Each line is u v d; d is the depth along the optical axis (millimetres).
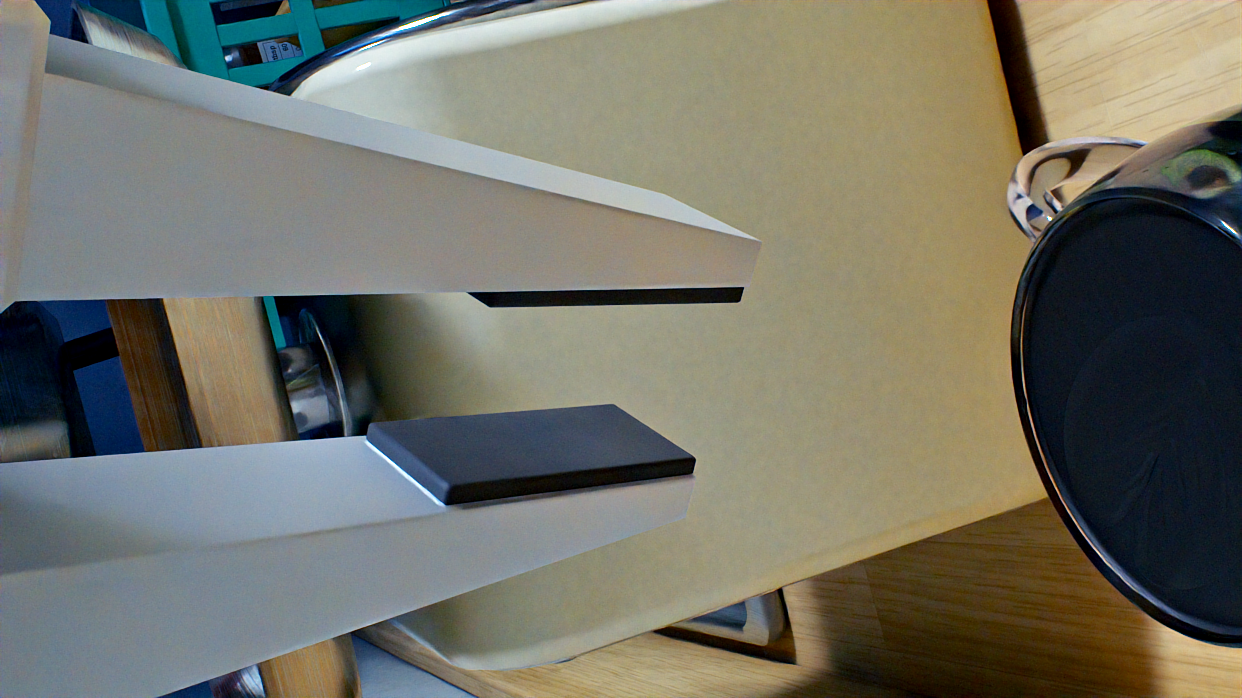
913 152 376
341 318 373
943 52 380
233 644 125
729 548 359
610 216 134
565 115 349
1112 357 260
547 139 347
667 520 157
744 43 363
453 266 125
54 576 111
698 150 359
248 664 127
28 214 99
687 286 145
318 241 115
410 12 813
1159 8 344
